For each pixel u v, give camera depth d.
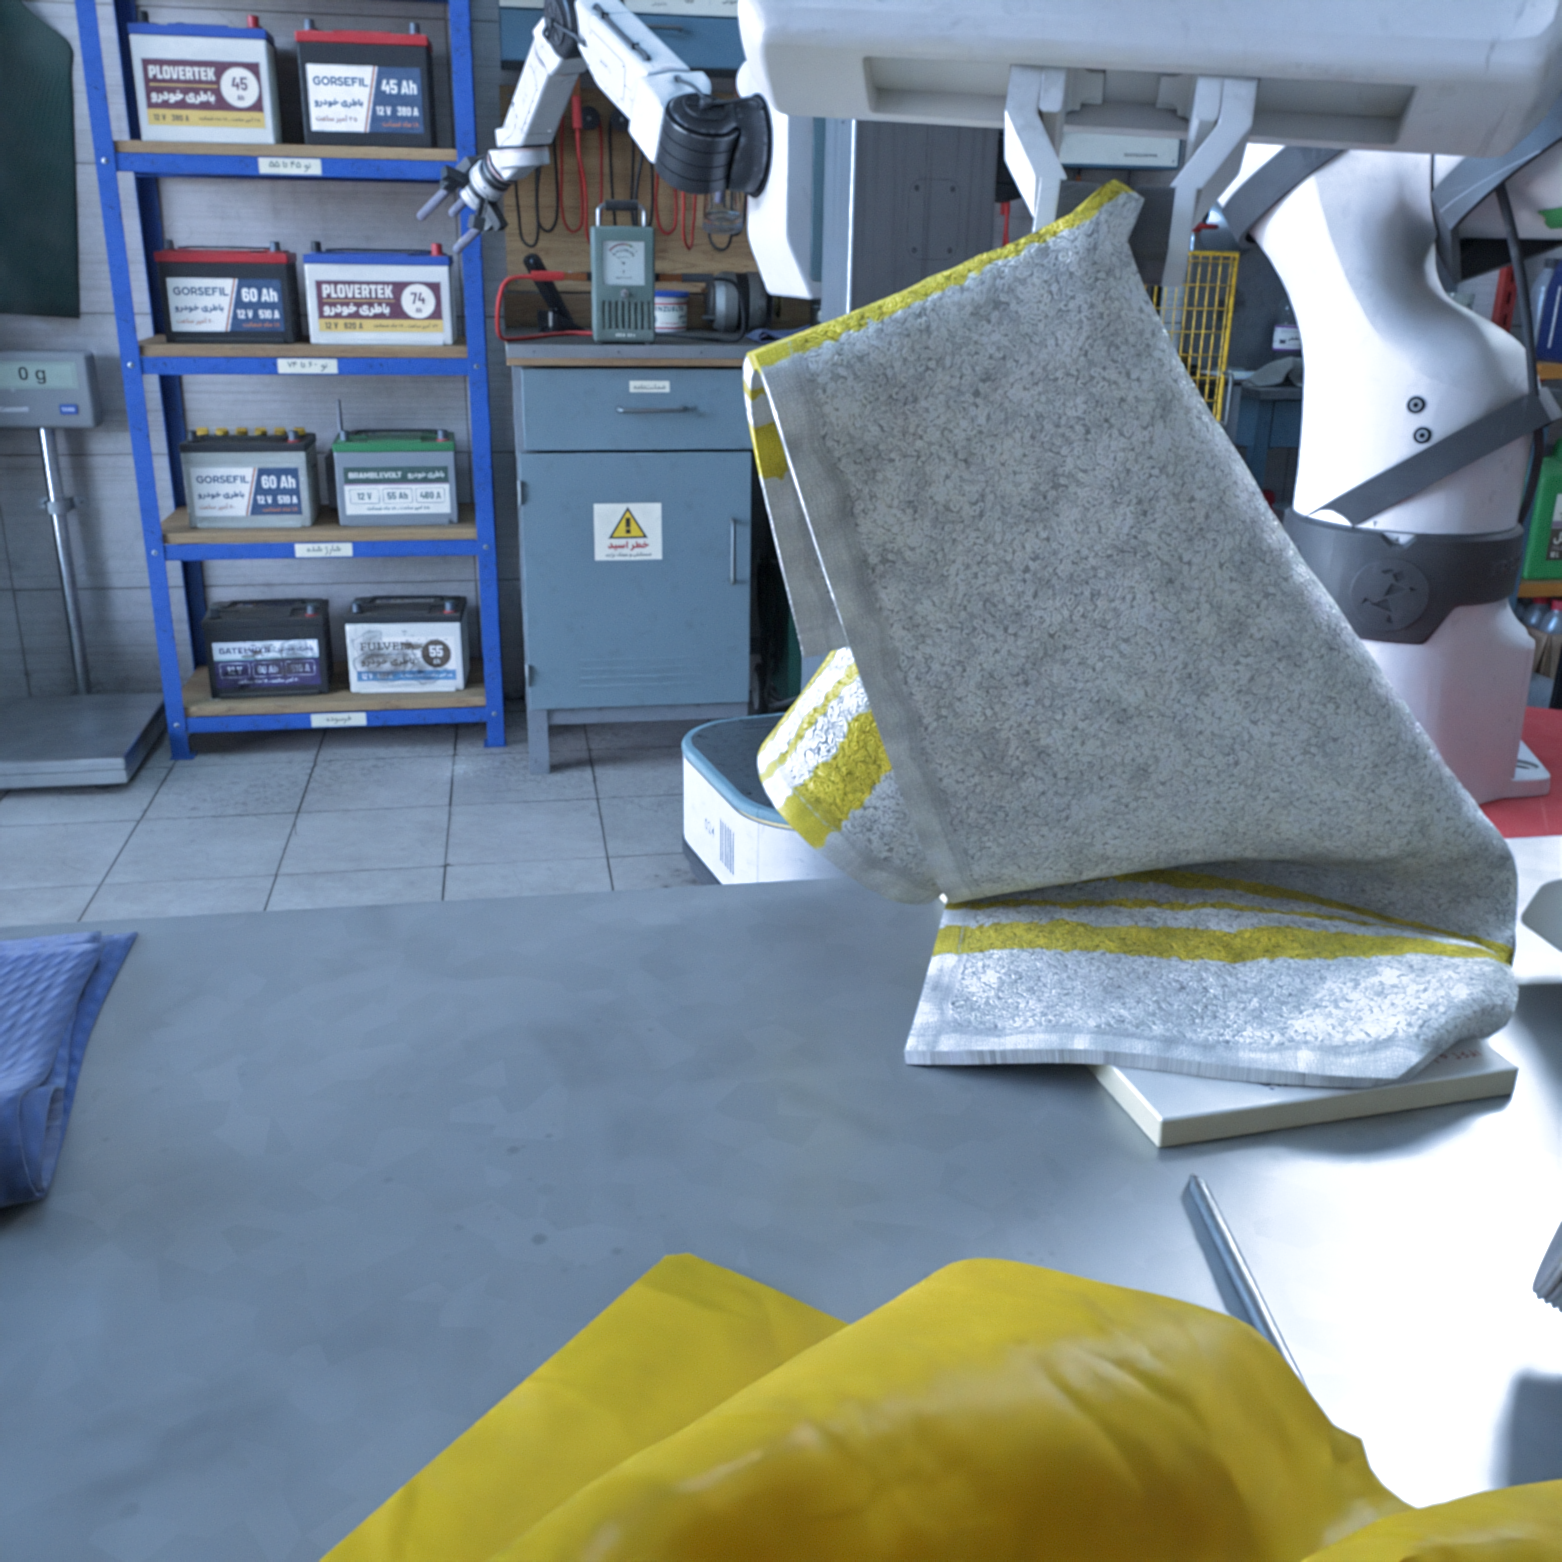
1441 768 0.410
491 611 3.115
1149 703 0.382
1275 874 0.457
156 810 2.830
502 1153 0.344
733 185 2.100
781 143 2.027
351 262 2.900
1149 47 0.356
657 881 2.564
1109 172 3.374
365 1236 0.315
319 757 3.129
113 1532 0.242
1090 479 0.359
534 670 2.963
